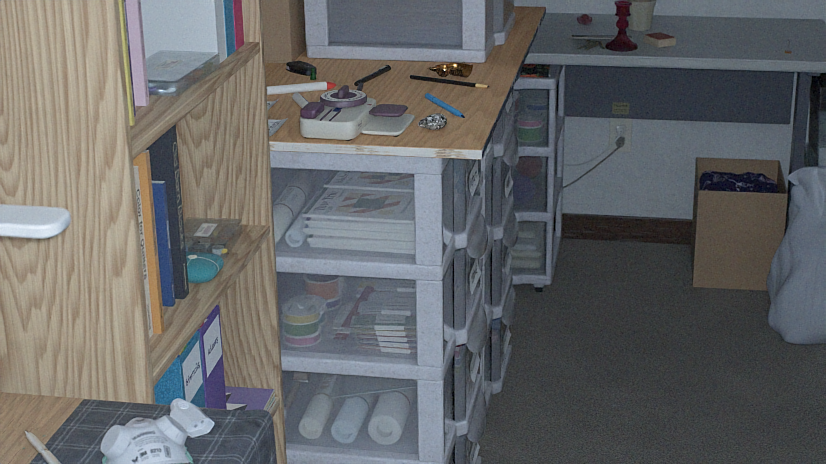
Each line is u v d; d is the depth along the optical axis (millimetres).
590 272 4237
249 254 2363
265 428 1830
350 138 2461
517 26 3278
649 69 4188
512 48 3079
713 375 3592
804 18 4124
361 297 2858
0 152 1832
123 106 1778
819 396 3476
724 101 4181
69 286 1886
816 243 3656
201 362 2207
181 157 2462
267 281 2519
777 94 4144
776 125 4254
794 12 4123
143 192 1987
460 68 2880
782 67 3666
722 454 3223
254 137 2423
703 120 4213
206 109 2421
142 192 1987
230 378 2607
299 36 3035
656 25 4064
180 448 1720
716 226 4042
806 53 3729
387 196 2664
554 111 3851
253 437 1792
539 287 4082
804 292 3685
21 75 1786
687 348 3741
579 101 4263
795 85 4200
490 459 3220
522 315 3955
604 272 4235
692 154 4334
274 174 3602
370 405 2821
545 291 4110
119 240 1846
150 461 1681
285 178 3708
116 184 1817
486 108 2643
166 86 2099
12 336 1932
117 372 1921
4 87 1797
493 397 3501
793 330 3725
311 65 2908
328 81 2844
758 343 3762
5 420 1847
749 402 3454
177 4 2191
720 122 4282
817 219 3624
